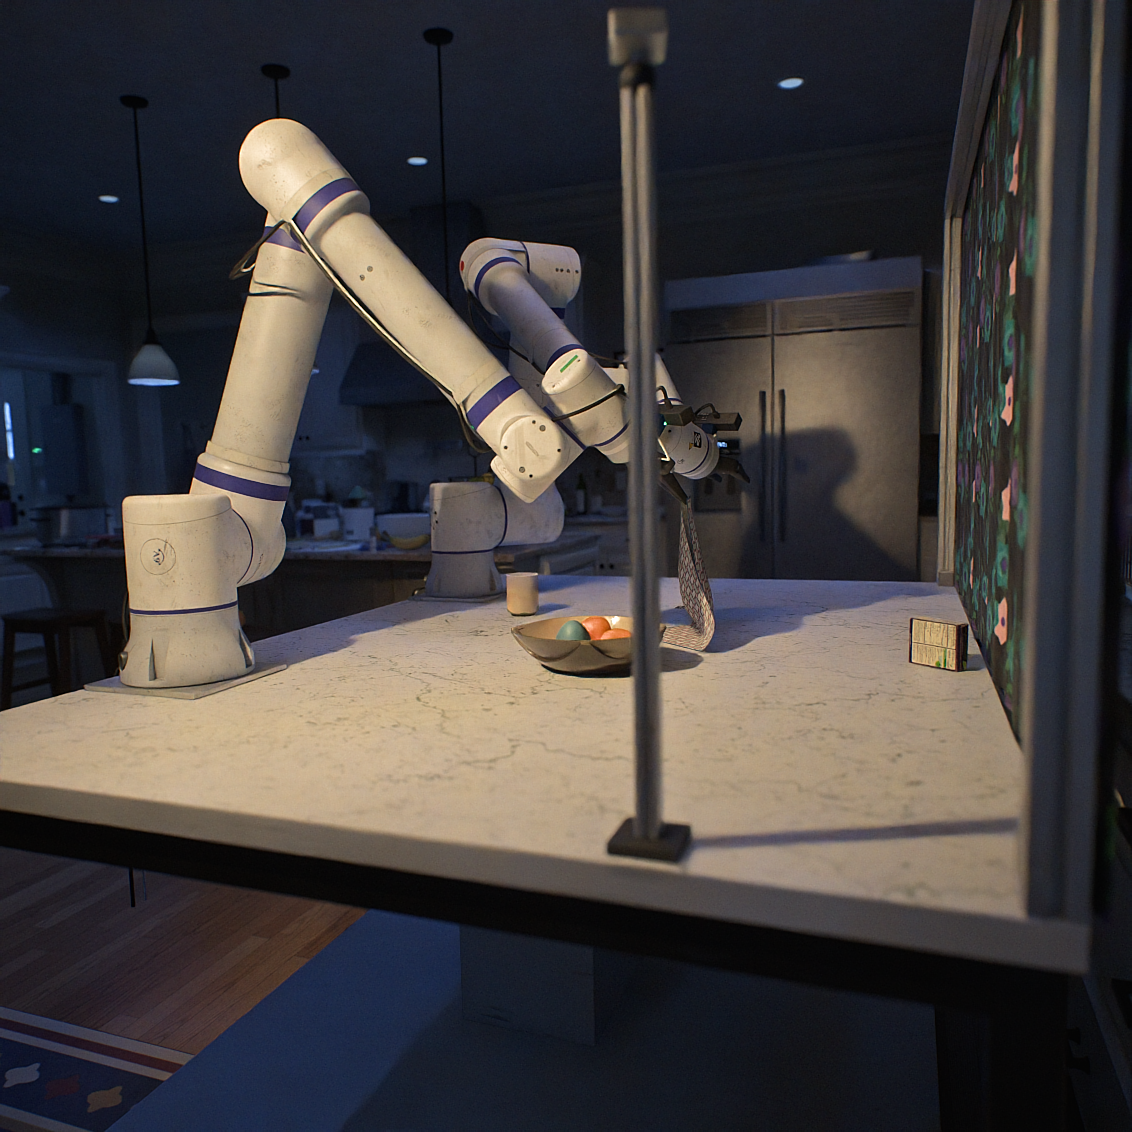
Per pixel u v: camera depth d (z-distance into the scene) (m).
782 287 5.089
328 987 1.755
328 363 6.469
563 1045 1.559
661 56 0.699
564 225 6.084
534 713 1.197
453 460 6.570
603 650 1.357
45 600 6.165
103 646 4.147
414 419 6.645
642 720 0.749
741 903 0.701
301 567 3.957
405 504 6.431
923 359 5.120
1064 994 0.635
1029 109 1.027
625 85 0.696
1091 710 0.601
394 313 1.361
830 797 0.868
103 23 3.580
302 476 7.027
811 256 5.581
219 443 1.530
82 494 7.864
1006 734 1.054
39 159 5.058
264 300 1.493
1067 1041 1.419
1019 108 1.147
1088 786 0.607
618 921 0.751
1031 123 1.012
